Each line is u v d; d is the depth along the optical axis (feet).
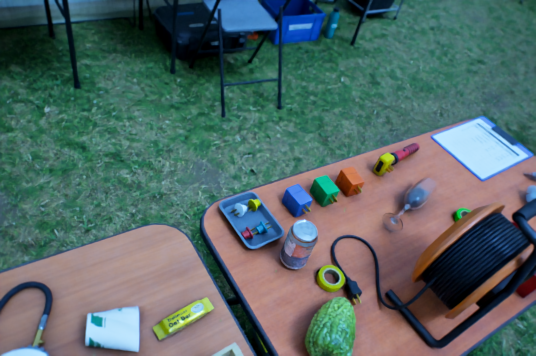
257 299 3.109
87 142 7.136
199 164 7.285
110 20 9.817
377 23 12.452
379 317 3.200
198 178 7.066
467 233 2.818
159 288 3.022
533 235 2.508
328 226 3.704
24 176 6.428
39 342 2.581
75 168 6.716
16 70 8.022
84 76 8.283
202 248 6.171
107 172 6.785
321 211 3.806
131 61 8.904
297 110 8.854
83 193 6.424
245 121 8.292
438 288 2.969
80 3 9.372
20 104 7.438
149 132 7.569
